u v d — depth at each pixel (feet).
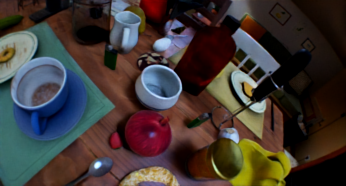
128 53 1.188
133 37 1.035
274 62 1.710
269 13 5.745
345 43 2.865
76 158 0.571
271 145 1.192
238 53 5.427
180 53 1.463
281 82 0.644
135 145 0.591
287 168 0.710
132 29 0.969
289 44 5.850
